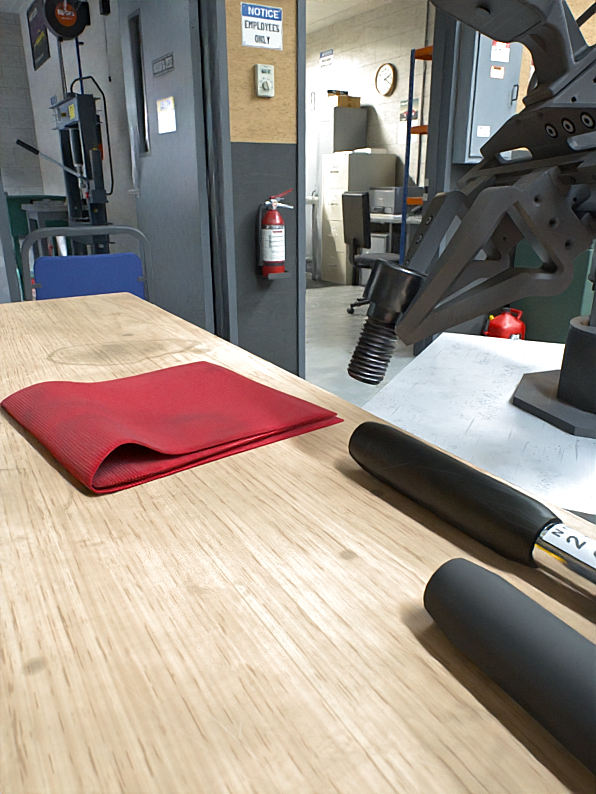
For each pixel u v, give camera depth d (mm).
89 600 221
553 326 3523
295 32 2673
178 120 2851
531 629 170
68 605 219
